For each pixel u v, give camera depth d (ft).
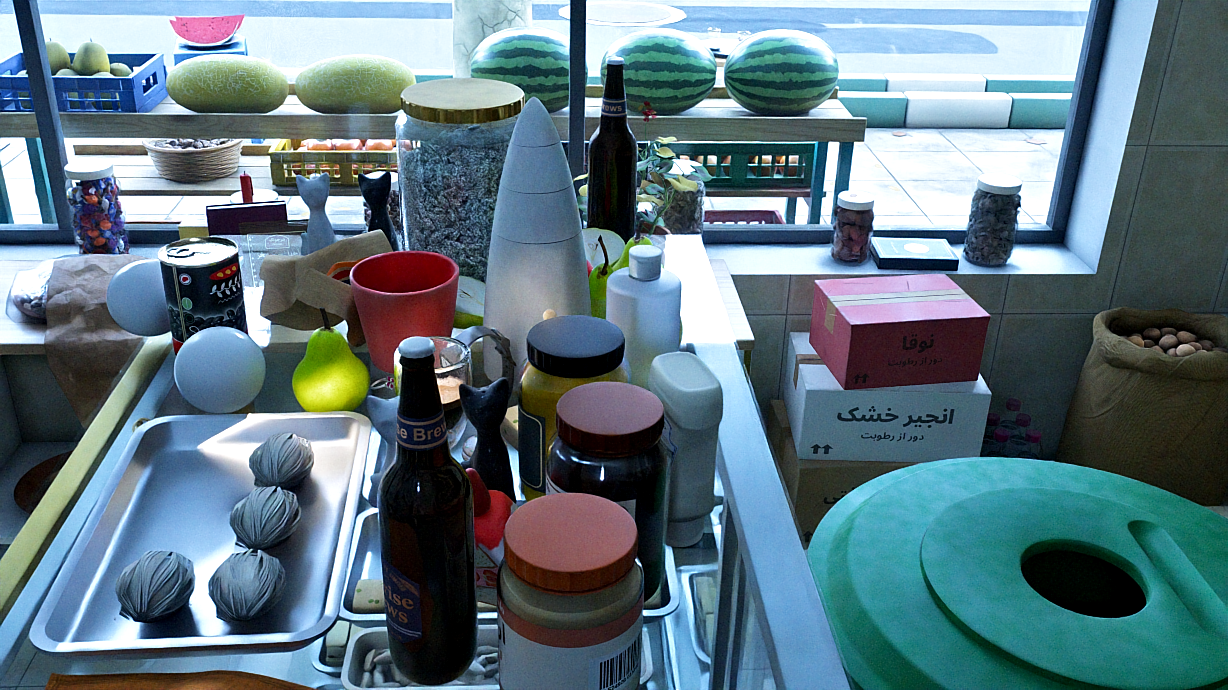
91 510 3.093
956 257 8.573
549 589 2.187
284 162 10.179
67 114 8.843
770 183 10.540
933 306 7.771
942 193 15.108
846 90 18.626
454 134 4.256
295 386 3.429
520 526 2.277
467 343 3.412
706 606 3.960
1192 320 8.348
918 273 8.522
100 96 8.886
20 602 2.752
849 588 4.033
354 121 8.997
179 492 3.113
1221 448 8.050
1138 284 8.658
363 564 4.242
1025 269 8.637
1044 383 8.998
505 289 3.544
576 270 3.561
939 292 7.980
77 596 2.677
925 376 7.785
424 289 3.886
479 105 3.974
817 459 7.969
